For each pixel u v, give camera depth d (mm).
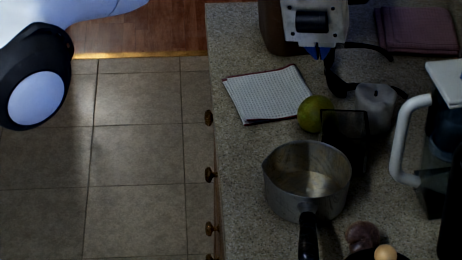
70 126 3086
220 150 1585
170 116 3132
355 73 1768
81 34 3529
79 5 999
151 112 3149
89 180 2874
